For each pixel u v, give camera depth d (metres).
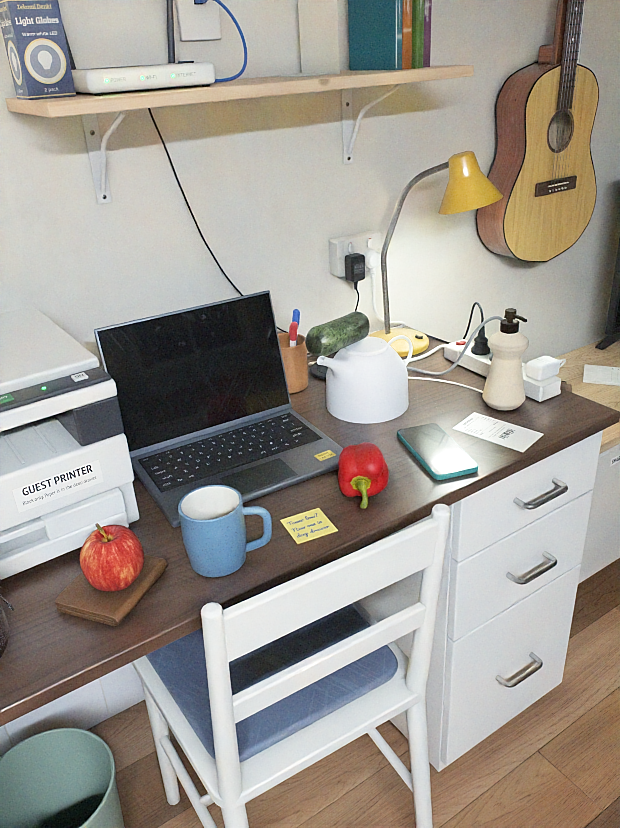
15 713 0.737
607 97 1.794
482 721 1.398
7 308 1.158
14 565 0.890
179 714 1.059
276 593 0.784
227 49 1.206
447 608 1.206
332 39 1.183
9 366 0.894
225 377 1.196
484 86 1.554
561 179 1.651
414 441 1.146
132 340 1.111
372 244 1.496
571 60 1.529
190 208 1.253
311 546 0.936
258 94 1.037
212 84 1.090
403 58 1.214
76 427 0.884
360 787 1.423
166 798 1.424
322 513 0.998
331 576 0.818
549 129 1.578
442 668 1.278
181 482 1.066
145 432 1.145
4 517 0.864
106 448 0.912
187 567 0.911
